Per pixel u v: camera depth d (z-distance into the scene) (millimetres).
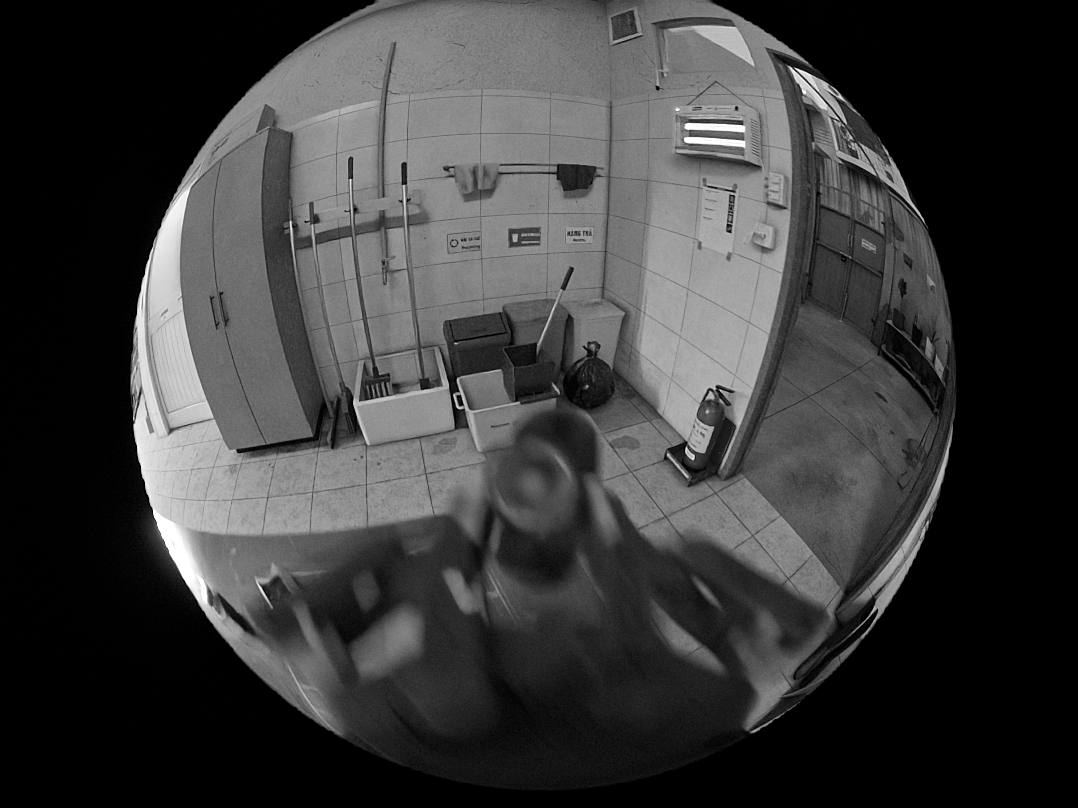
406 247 1548
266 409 1439
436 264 1902
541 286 2206
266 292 1194
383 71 1150
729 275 1325
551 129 1700
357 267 1497
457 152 1609
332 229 1561
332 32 586
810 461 1593
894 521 893
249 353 1274
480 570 101
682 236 1538
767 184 981
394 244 1752
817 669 433
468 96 1438
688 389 1735
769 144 880
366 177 1494
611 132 1798
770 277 1119
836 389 2249
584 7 1154
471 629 52
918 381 2186
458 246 1895
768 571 1073
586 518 116
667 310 1782
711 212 1314
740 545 1216
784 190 895
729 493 1475
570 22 1250
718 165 1177
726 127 980
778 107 724
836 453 1616
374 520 1326
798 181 833
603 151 1867
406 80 1249
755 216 1098
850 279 3519
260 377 1354
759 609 54
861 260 3186
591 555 101
